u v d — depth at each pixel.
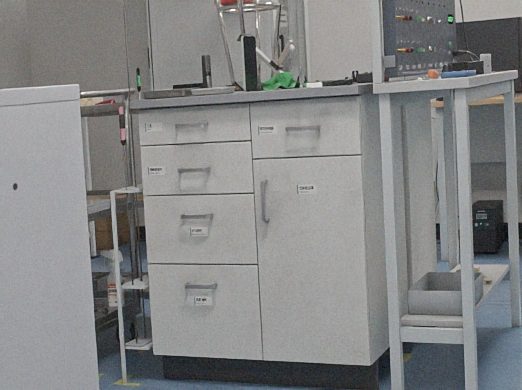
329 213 3.264
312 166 3.272
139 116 3.518
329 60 6.318
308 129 3.225
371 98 3.316
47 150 1.932
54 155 1.943
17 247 1.892
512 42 5.614
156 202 3.524
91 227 6.388
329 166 3.248
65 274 1.967
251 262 3.397
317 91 3.202
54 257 1.949
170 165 3.487
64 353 1.970
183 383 3.579
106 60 6.982
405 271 3.685
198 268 3.482
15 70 7.071
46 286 1.938
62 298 1.964
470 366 3.134
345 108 3.206
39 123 1.918
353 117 3.198
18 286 1.896
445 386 3.324
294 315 3.351
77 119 1.977
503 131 5.859
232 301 3.441
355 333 3.269
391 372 3.242
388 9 3.148
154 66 6.073
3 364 1.878
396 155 3.595
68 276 1.972
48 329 1.944
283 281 3.355
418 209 3.841
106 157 7.061
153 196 3.528
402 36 3.218
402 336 3.222
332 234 3.267
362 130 3.217
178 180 3.480
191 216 3.431
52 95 1.936
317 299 3.312
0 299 1.871
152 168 3.517
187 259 3.497
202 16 5.910
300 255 3.321
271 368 3.484
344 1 6.239
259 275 3.389
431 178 4.048
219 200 3.423
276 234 3.349
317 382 3.418
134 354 4.018
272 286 3.374
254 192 3.388
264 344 3.408
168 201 3.504
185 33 5.967
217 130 3.399
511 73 3.794
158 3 6.021
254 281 3.399
